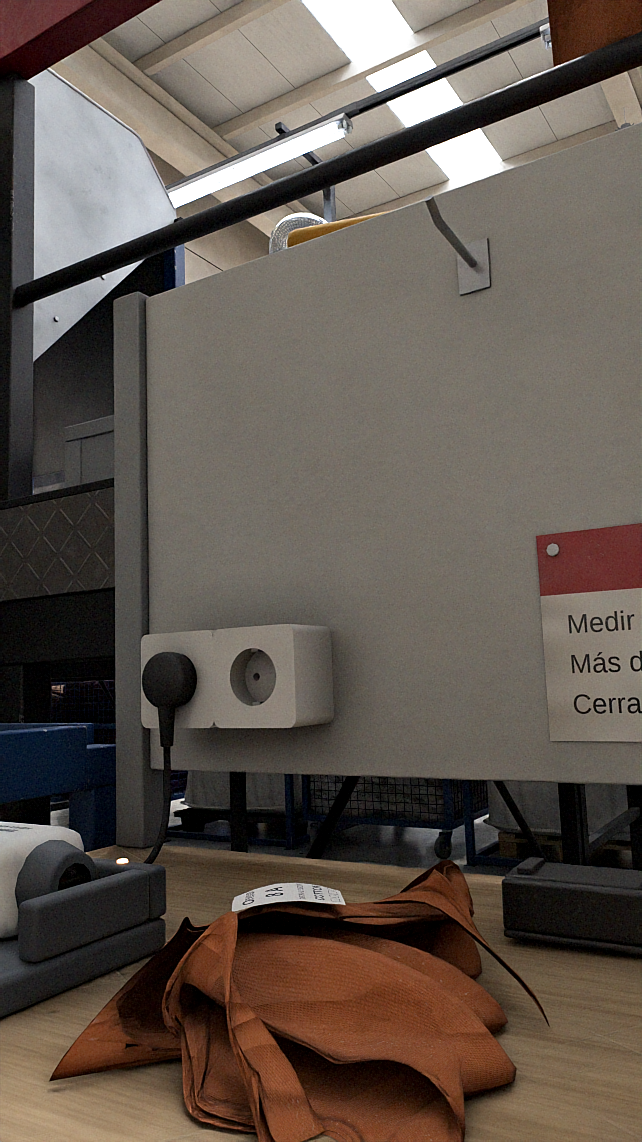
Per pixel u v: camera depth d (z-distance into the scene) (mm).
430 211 508
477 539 544
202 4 11284
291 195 933
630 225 510
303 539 615
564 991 336
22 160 1195
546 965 367
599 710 494
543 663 515
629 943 370
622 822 3608
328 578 601
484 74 12801
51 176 1362
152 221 1564
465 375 559
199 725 590
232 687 579
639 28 778
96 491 1000
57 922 353
